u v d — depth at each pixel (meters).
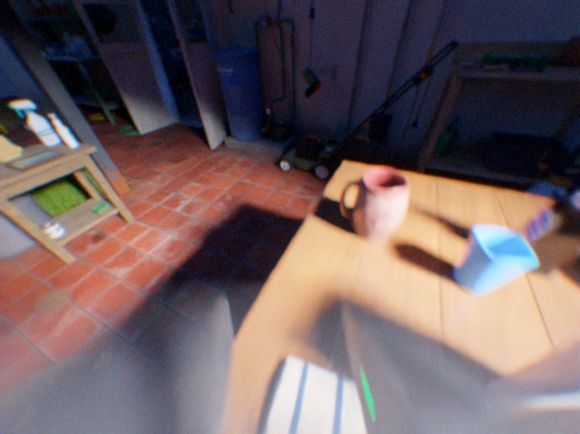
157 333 1.052
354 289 0.383
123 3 2.417
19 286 1.268
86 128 1.578
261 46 2.179
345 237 0.476
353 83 1.995
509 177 1.593
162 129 3.165
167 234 1.554
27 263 1.392
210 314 0.082
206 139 2.849
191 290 1.218
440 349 0.060
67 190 1.953
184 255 1.407
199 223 1.632
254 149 2.474
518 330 0.327
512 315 0.343
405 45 1.724
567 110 1.574
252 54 2.018
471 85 1.704
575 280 0.386
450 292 0.375
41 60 1.309
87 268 1.350
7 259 1.421
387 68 1.860
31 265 1.379
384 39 1.755
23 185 1.121
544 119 1.650
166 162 2.386
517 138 1.687
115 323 1.093
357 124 2.243
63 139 1.270
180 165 2.327
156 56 2.877
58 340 1.041
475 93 1.723
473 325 0.334
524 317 0.341
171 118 3.257
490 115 1.765
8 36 1.188
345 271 0.411
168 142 2.805
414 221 0.508
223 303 1.156
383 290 0.380
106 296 1.205
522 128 1.732
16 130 3.272
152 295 1.202
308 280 0.399
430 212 0.531
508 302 0.359
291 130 2.449
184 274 1.298
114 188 1.860
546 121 1.652
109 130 3.185
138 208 1.787
